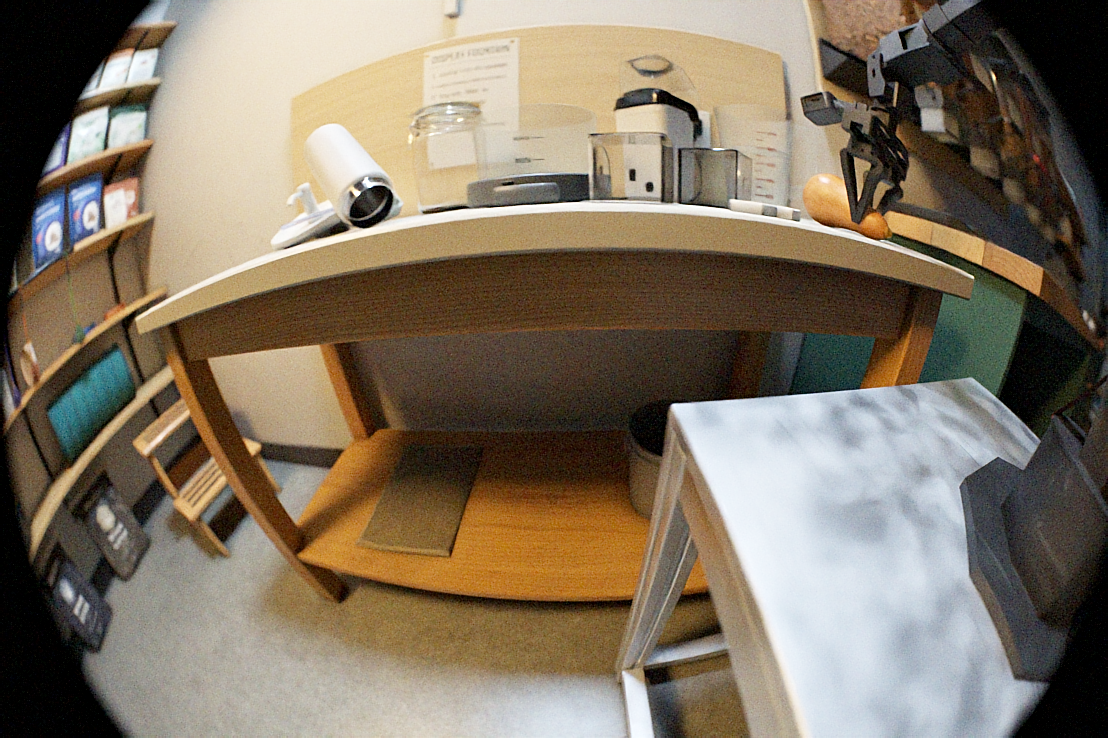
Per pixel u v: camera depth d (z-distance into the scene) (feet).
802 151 1.944
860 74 1.250
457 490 2.495
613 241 0.769
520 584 1.860
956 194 1.730
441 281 0.967
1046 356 1.265
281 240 1.438
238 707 1.007
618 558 2.002
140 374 2.423
